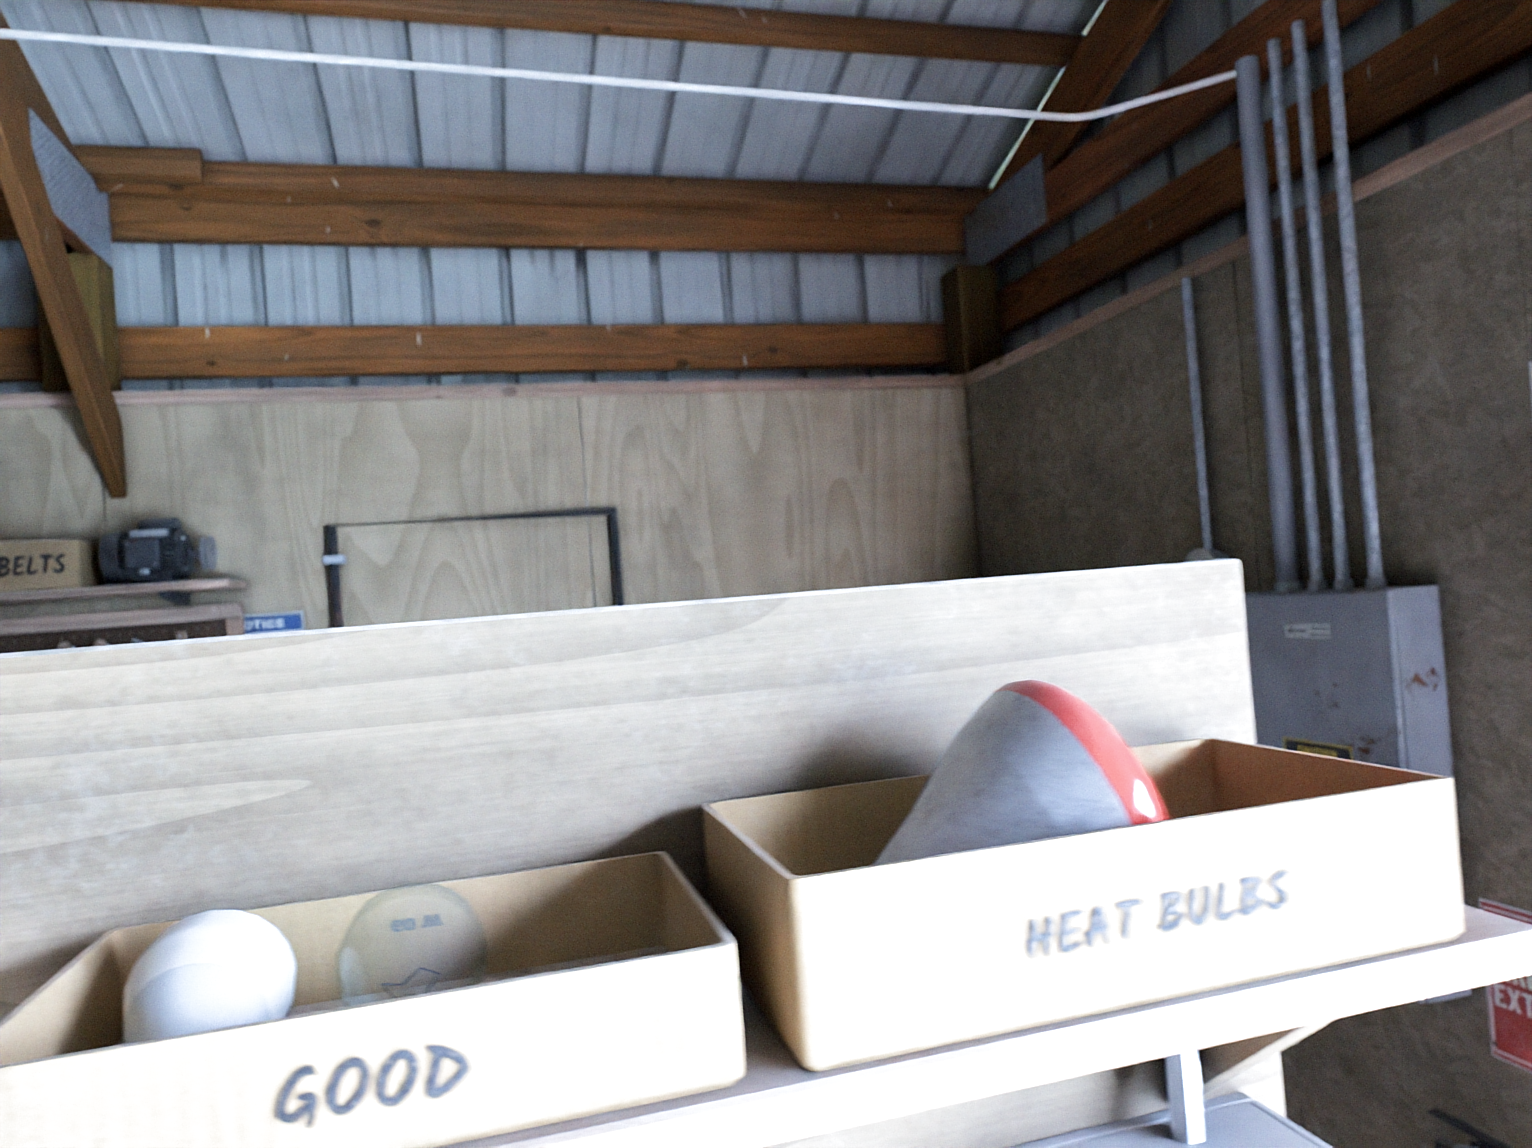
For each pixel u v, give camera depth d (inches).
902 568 126.59
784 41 103.06
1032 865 15.34
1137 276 107.41
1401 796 17.18
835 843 20.82
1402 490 69.56
